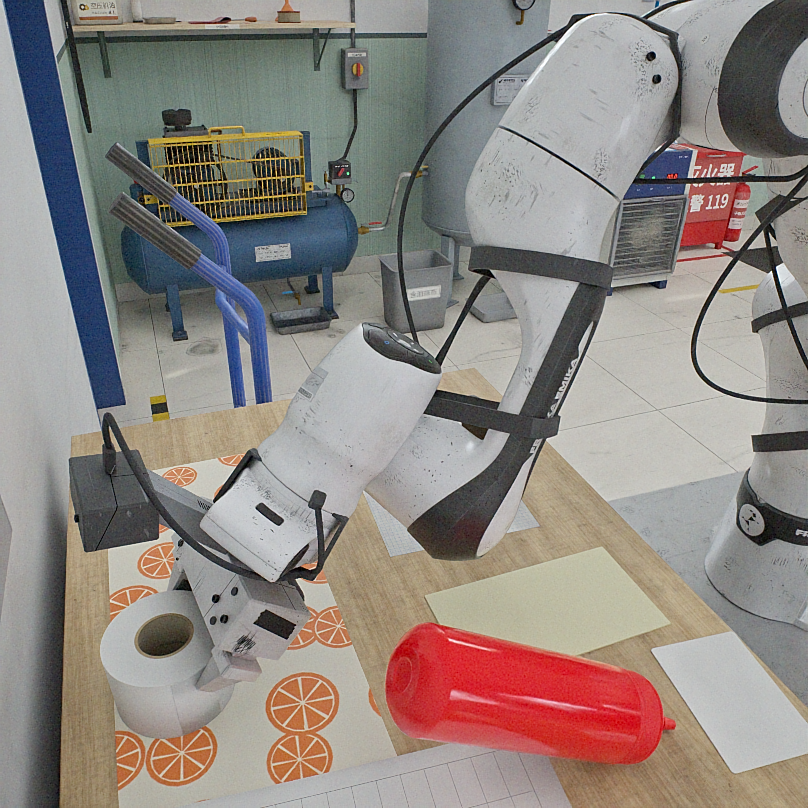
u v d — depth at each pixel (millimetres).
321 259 3295
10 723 514
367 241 3905
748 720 551
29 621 629
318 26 2987
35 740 572
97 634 618
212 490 795
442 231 3412
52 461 898
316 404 493
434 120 3198
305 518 497
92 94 3087
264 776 508
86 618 633
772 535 777
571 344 509
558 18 3663
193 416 932
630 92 470
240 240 3117
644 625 634
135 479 458
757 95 445
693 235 4342
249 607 479
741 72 449
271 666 591
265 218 3159
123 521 436
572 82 474
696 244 4386
